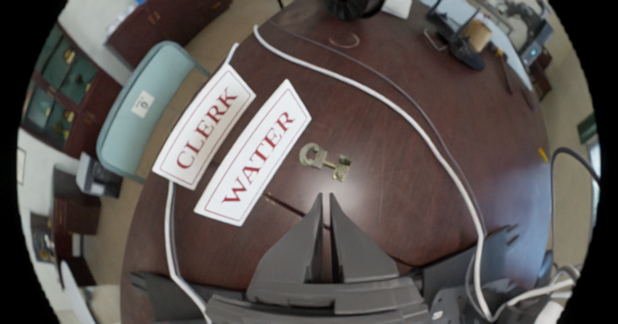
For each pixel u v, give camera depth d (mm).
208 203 182
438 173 239
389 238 222
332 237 97
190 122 215
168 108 1236
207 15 1404
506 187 219
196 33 1501
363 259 63
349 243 73
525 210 197
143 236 237
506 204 210
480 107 267
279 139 236
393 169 246
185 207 248
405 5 359
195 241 234
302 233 83
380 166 248
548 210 174
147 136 403
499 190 220
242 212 230
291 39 327
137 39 843
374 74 291
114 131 302
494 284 131
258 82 298
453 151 247
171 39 1214
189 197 252
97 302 686
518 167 225
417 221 224
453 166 240
